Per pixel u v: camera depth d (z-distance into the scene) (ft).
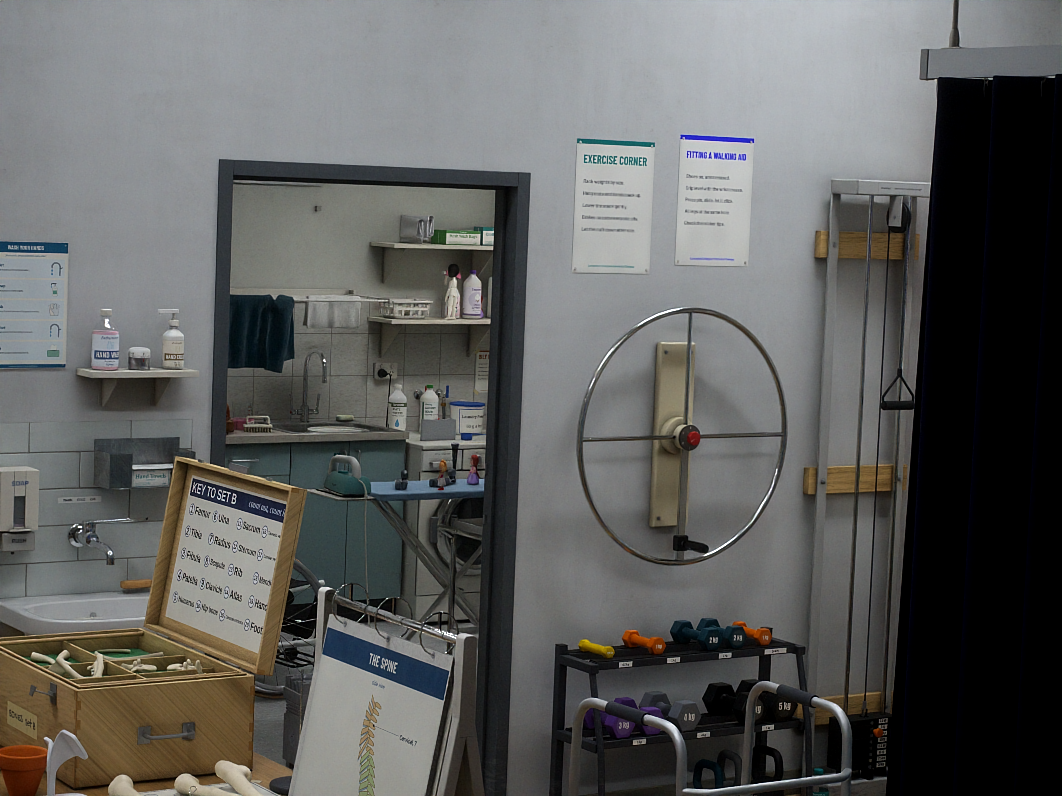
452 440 37.669
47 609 21.915
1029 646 11.518
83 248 22.217
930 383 12.079
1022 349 11.787
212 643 17.672
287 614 36.564
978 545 11.820
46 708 16.568
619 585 25.848
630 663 24.936
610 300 25.447
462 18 24.164
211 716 16.681
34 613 21.793
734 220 26.227
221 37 22.769
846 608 27.605
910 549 12.516
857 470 26.962
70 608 22.062
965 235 12.053
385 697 13.357
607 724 24.793
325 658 13.969
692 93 25.776
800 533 27.136
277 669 33.480
